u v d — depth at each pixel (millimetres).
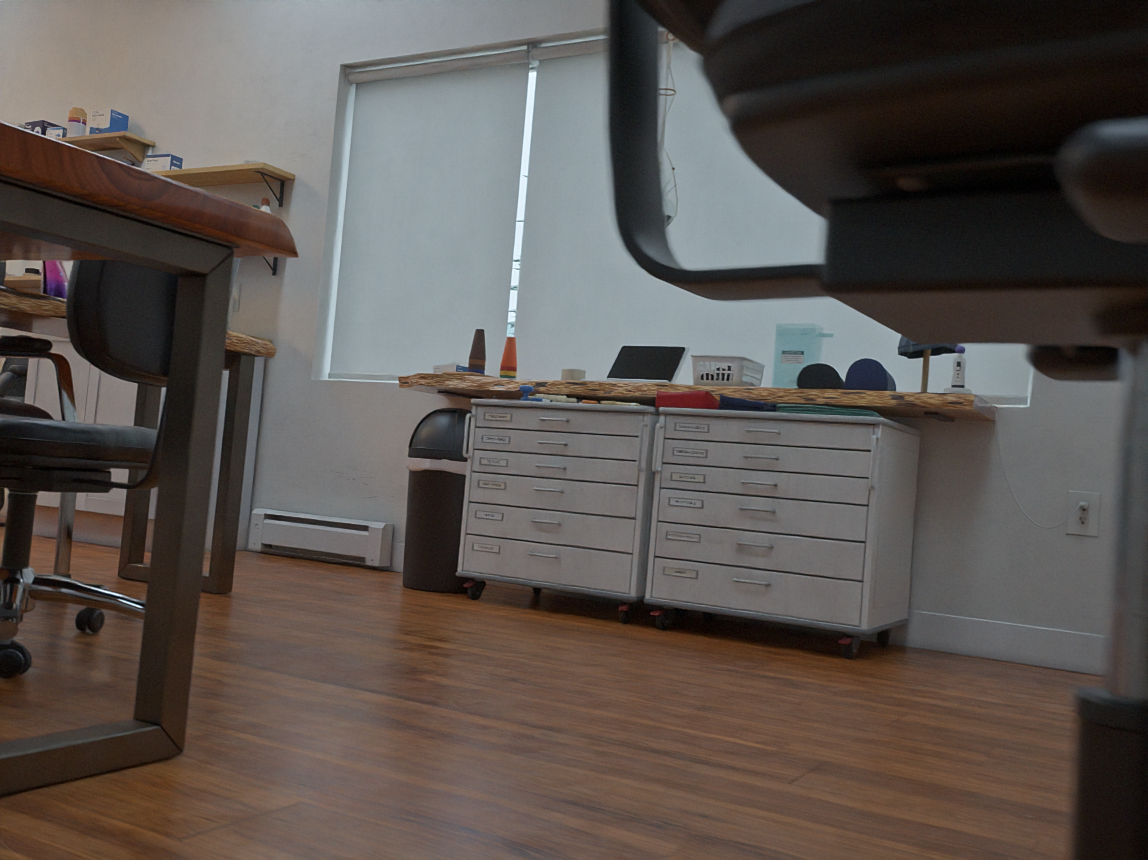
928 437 3489
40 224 1337
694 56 4089
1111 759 499
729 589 3220
